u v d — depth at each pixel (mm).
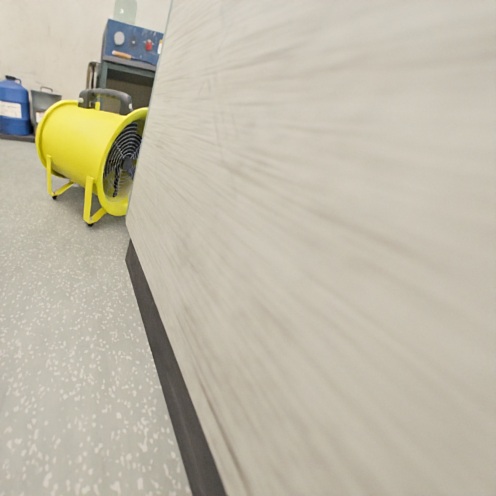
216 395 192
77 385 299
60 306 409
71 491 217
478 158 73
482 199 72
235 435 169
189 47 273
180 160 281
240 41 185
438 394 78
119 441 255
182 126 281
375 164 98
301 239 128
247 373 161
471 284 73
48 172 763
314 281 120
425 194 83
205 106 232
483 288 71
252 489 152
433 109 82
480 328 71
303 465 120
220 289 194
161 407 291
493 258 69
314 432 116
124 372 323
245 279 167
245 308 166
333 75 116
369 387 96
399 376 87
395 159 92
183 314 255
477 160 73
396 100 92
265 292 149
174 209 291
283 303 136
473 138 74
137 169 477
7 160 1204
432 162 82
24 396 280
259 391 150
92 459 239
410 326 85
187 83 273
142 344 366
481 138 72
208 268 213
